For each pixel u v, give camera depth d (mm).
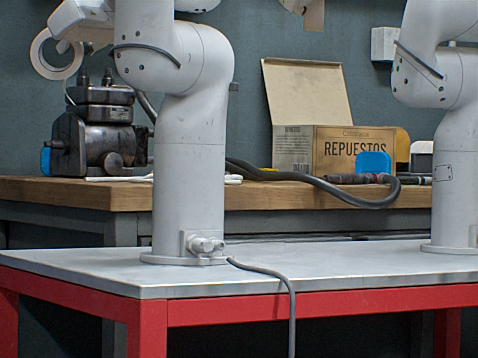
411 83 1775
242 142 2665
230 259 1494
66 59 2416
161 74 1483
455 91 1791
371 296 1459
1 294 1664
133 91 2260
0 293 1663
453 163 1805
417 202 2167
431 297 1511
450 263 1638
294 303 1361
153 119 2144
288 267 1534
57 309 2418
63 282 1470
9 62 2346
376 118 2885
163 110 1575
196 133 1540
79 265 1498
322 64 2769
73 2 1997
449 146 1808
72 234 2058
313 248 1858
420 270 1528
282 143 2605
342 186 2069
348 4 2827
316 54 2776
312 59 2770
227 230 1961
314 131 2504
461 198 1801
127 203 1829
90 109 2205
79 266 1485
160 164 1556
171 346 2574
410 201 2158
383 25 2890
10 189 2125
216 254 1552
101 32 2074
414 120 2955
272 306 1382
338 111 2747
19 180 2093
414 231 2195
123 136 2245
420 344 2903
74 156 2193
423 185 2209
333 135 2530
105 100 2222
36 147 2383
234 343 2667
